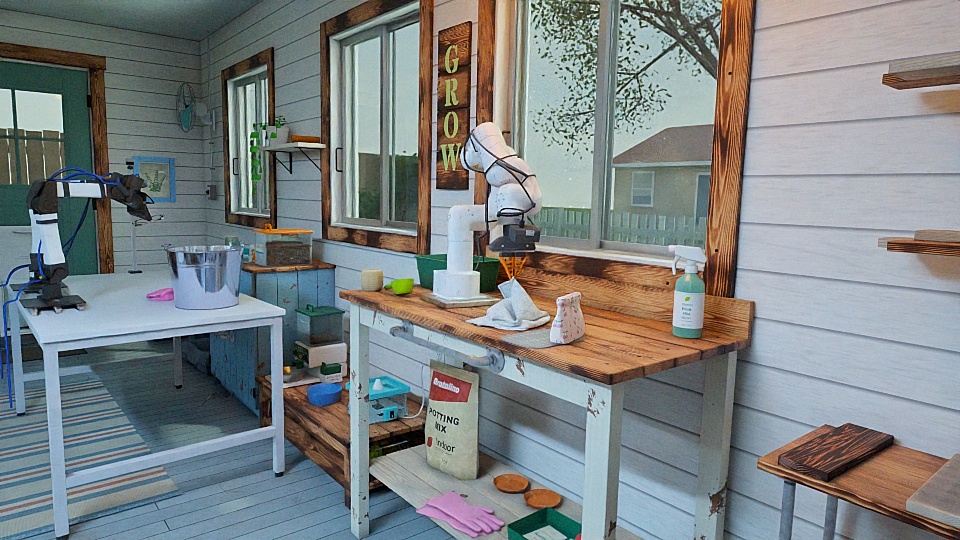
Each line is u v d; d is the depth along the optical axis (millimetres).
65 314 2269
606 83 1876
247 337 3120
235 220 4497
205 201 5153
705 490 1535
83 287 2879
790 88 1387
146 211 2680
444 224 2471
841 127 1309
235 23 4299
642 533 1786
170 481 2468
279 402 2501
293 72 3561
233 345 3312
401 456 2185
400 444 2731
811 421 1394
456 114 2337
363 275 2027
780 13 1394
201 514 2232
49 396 1974
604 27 1854
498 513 1809
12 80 4275
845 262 1319
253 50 4052
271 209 3912
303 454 2760
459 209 1820
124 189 2529
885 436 1245
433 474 2051
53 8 4197
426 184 2521
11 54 4237
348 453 2267
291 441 2751
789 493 1158
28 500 2293
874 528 1305
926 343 1212
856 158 1290
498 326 1525
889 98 1237
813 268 1371
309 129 3434
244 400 3219
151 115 4838
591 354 1289
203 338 4293
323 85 3218
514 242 1568
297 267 3129
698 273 1574
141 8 4148
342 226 3184
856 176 1292
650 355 1294
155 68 4819
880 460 1172
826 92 1328
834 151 1323
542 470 2104
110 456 2683
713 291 1544
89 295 2673
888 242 1043
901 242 1028
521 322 1524
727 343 1420
